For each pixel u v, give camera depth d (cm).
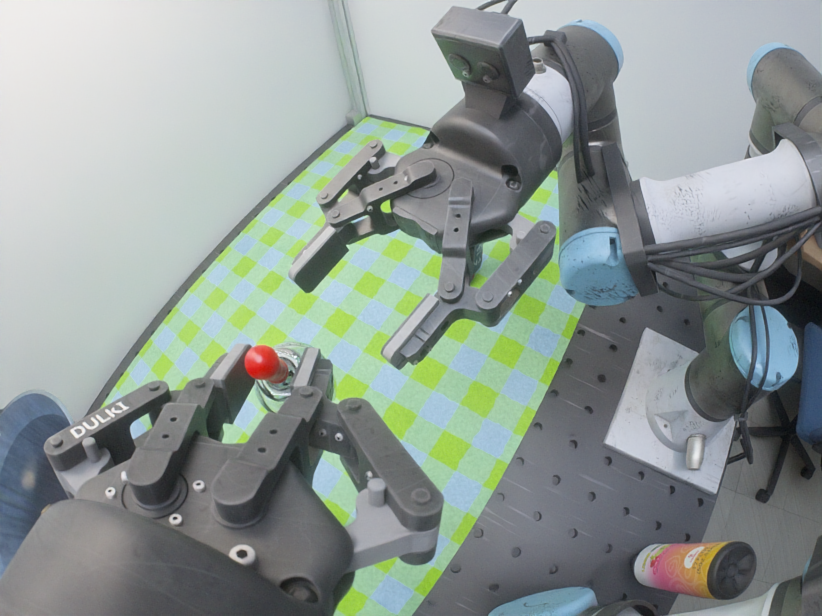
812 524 84.3
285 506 8.8
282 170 78.5
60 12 24.8
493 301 18.4
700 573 20.9
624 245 21.8
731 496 102.7
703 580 20.1
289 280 64.4
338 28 69.5
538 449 46.7
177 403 11.4
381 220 23.5
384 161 24.7
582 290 26.0
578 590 24.1
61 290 44.0
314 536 8.0
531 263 18.8
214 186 65.1
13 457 29.9
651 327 53.7
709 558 21.0
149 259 58.5
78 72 32.7
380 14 64.8
